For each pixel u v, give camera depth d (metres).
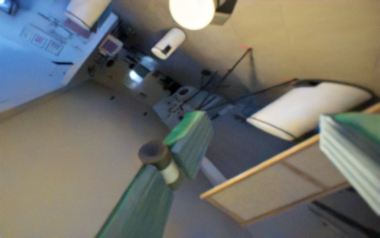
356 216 1.278
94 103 2.839
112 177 1.306
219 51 1.257
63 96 2.337
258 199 0.778
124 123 2.736
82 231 0.808
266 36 0.790
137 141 2.313
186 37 1.365
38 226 0.726
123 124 2.660
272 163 0.711
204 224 1.403
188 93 4.172
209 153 2.608
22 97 1.357
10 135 1.122
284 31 0.695
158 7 1.140
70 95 2.538
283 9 0.599
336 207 1.381
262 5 0.634
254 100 2.039
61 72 3.587
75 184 1.045
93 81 4.712
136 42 2.839
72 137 1.513
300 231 1.444
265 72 1.153
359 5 0.452
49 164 1.078
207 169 2.359
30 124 1.350
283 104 0.961
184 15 0.557
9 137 1.101
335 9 0.497
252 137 2.227
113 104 3.517
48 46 4.004
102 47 2.086
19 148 1.063
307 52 0.735
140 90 5.836
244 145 2.238
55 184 0.966
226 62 1.385
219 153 2.463
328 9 0.509
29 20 3.545
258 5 0.645
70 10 1.270
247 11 0.707
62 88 2.253
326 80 0.842
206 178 2.475
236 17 0.783
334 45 0.620
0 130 1.114
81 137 1.598
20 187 0.839
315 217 1.432
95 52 2.346
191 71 2.530
